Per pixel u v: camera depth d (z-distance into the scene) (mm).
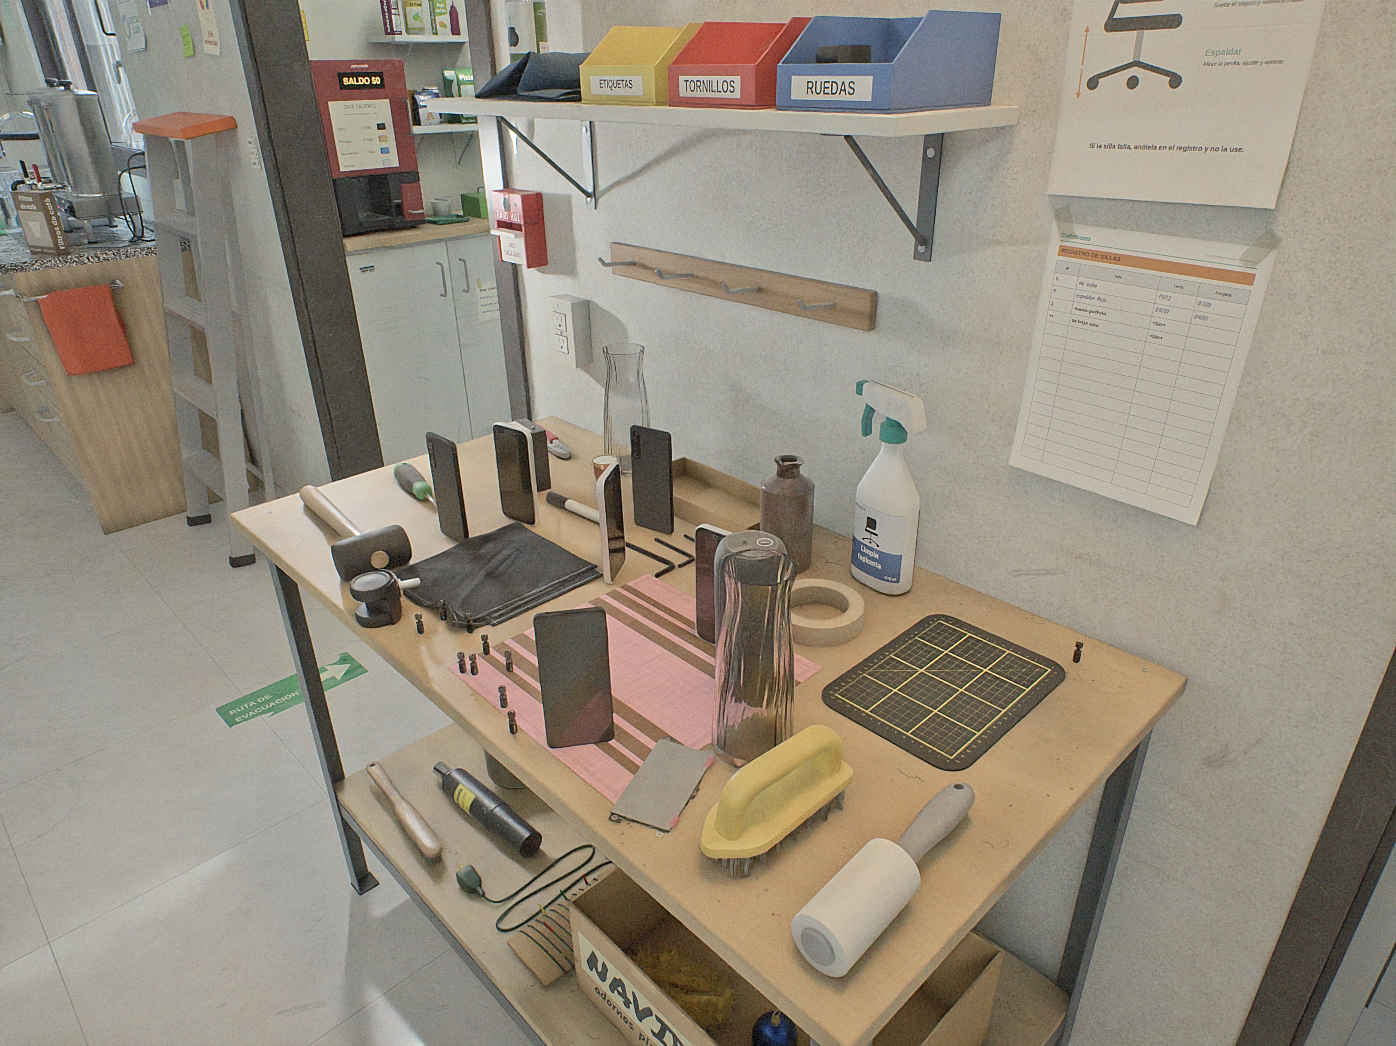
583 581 1189
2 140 3052
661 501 1289
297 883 1759
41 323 2765
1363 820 921
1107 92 884
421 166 3375
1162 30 834
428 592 1169
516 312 1745
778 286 1245
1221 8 796
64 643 2501
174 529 3110
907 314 1130
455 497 1253
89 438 2951
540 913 1390
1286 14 765
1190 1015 1164
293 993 1550
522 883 1441
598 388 1654
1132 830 1137
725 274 1310
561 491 1444
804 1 1092
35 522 3170
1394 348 786
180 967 1598
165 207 2756
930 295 1098
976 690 974
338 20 3024
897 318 1142
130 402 3000
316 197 2441
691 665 1024
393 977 1575
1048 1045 1226
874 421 1222
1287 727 957
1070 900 1245
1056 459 1043
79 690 2312
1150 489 975
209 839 1861
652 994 1102
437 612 1130
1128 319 939
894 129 819
